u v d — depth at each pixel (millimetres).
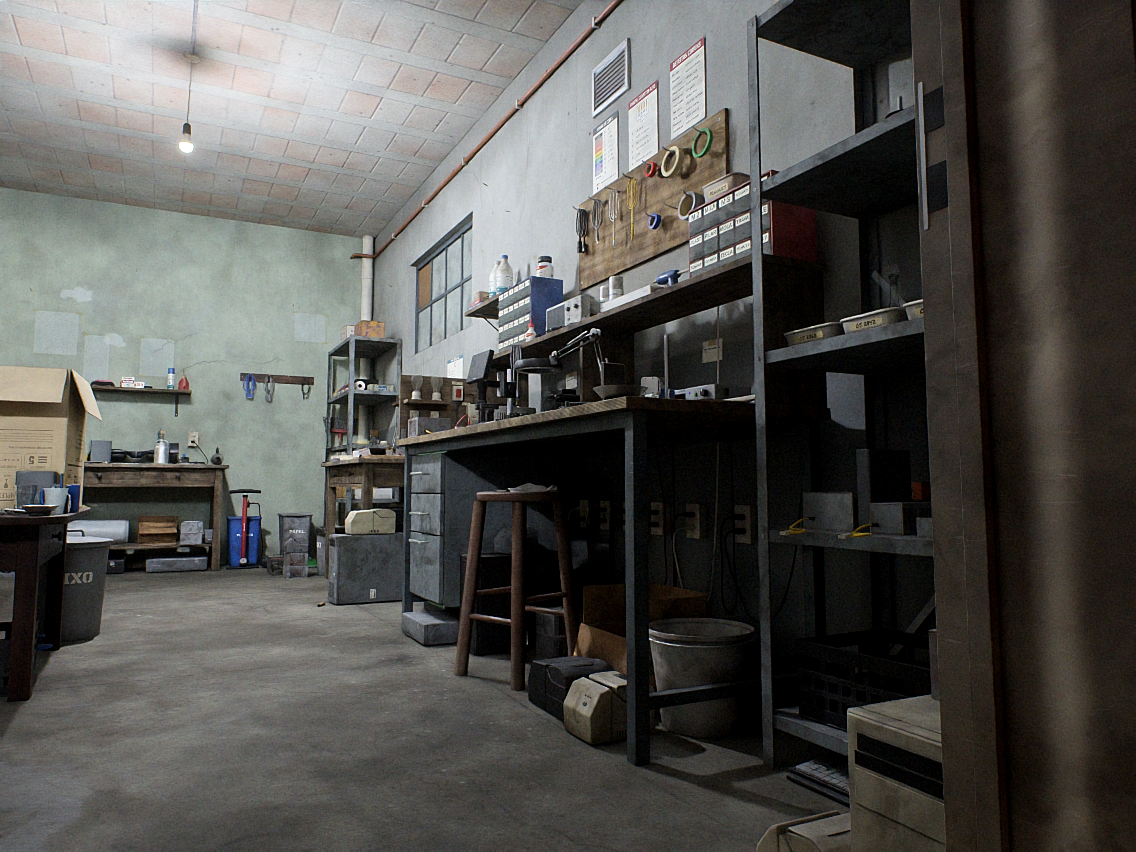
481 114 4817
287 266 6901
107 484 5674
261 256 6809
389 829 1473
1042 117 674
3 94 4569
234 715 2205
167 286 6454
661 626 2226
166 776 1742
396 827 1482
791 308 2119
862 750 930
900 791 880
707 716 2000
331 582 4300
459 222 5139
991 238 711
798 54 2394
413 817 1527
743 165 2603
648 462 3036
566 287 3720
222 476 6015
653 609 2254
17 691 2350
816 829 1036
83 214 6222
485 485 3282
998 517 694
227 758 1857
